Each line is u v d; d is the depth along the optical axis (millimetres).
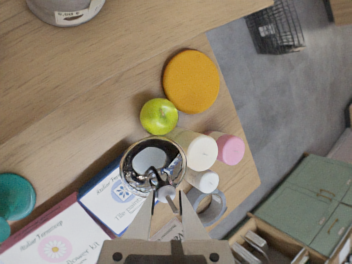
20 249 329
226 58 1521
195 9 223
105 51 187
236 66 1577
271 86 1800
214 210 576
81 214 380
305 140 2209
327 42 2201
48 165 383
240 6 252
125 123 447
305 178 1895
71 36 170
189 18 221
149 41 205
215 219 557
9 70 150
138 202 432
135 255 101
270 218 1705
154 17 203
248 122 1725
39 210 384
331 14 2092
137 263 92
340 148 2511
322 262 1254
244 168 642
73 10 132
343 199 1505
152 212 193
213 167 581
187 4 217
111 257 113
